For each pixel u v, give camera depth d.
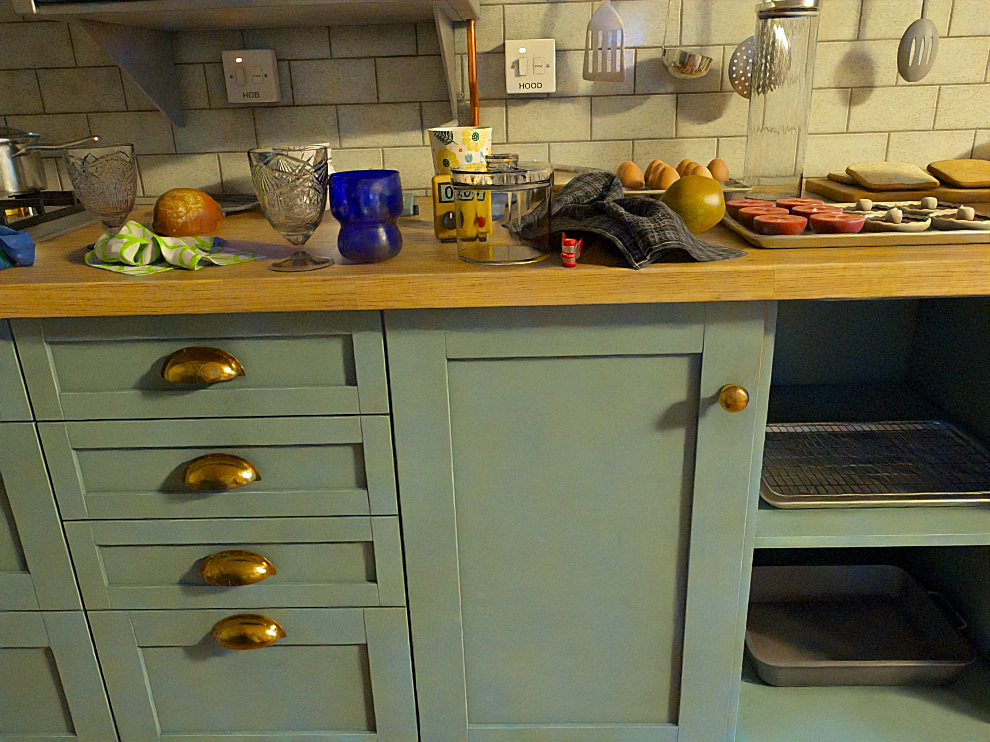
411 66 1.351
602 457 0.966
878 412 1.393
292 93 1.372
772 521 1.063
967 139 1.373
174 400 0.943
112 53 1.149
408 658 1.073
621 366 0.922
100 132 1.403
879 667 1.207
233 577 1.000
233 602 1.046
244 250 0.995
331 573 1.035
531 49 1.303
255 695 1.112
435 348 0.911
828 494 1.087
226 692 1.111
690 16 1.314
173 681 1.106
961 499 1.068
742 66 1.277
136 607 1.053
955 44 1.320
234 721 1.130
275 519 0.999
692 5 1.308
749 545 1.019
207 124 1.393
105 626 1.065
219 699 1.116
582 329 0.899
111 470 0.988
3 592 1.049
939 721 1.167
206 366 0.902
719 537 0.993
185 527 1.006
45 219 1.181
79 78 1.371
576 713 1.110
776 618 1.397
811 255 0.864
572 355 0.911
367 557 1.025
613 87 1.356
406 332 0.905
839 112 1.362
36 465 0.979
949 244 0.896
